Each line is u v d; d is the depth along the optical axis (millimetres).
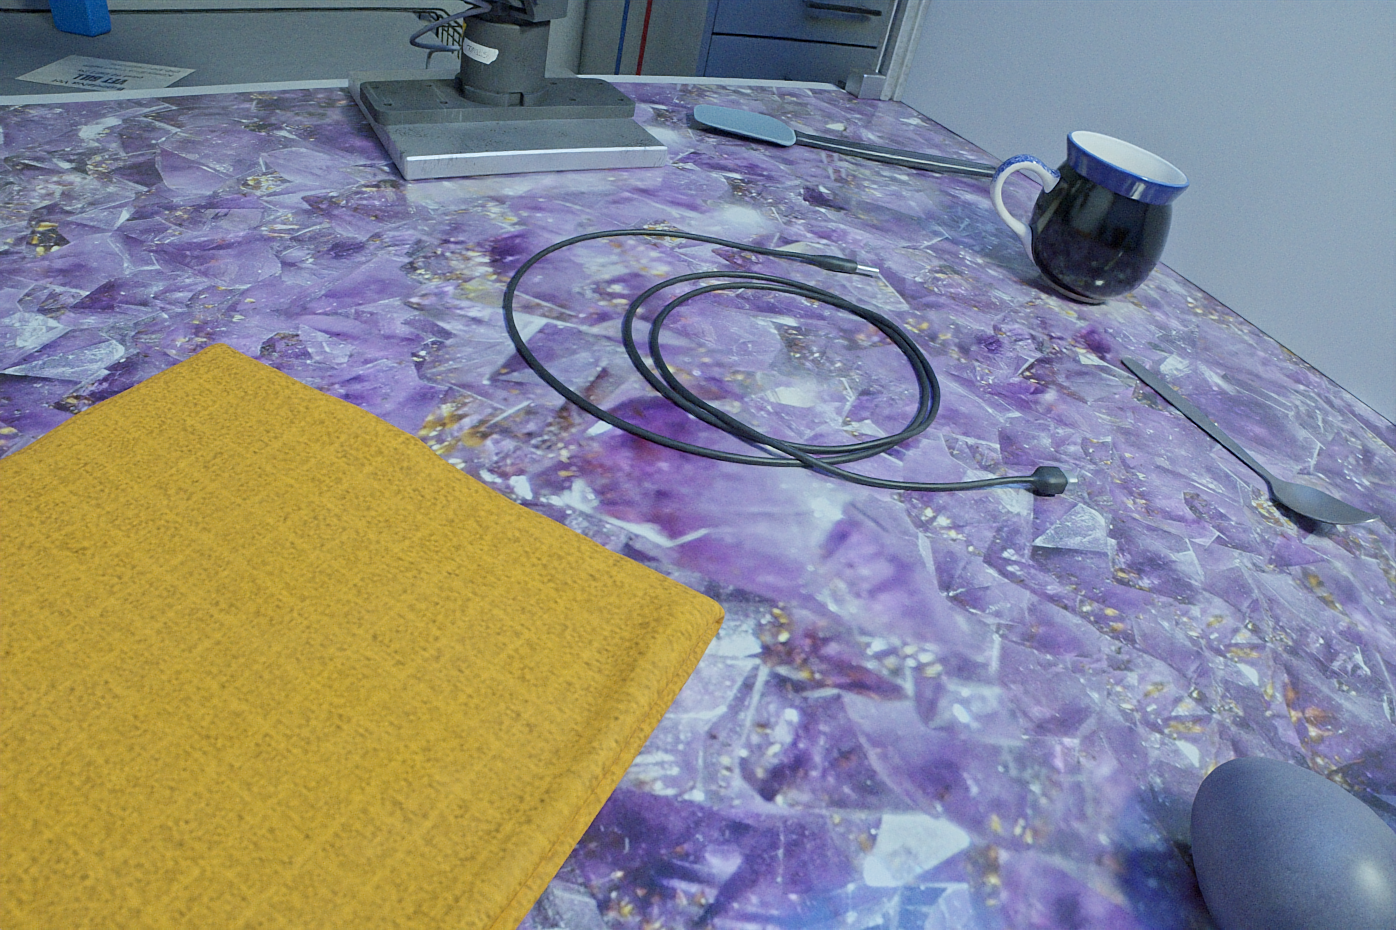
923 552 370
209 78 1154
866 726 296
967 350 515
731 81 875
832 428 426
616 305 477
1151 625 361
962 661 327
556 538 314
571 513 349
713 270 529
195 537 287
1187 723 322
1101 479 439
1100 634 351
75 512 281
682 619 291
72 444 304
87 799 209
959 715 307
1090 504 420
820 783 276
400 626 273
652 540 346
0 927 182
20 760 212
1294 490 468
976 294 579
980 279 599
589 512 351
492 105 612
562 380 415
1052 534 396
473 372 407
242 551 284
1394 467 524
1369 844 218
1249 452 495
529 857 223
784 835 260
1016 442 449
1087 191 552
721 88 837
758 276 528
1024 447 447
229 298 418
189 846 208
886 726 298
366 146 587
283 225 483
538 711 261
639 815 256
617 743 255
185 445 318
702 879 244
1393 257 553
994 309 566
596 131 633
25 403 334
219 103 612
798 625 326
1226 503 447
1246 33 604
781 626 324
